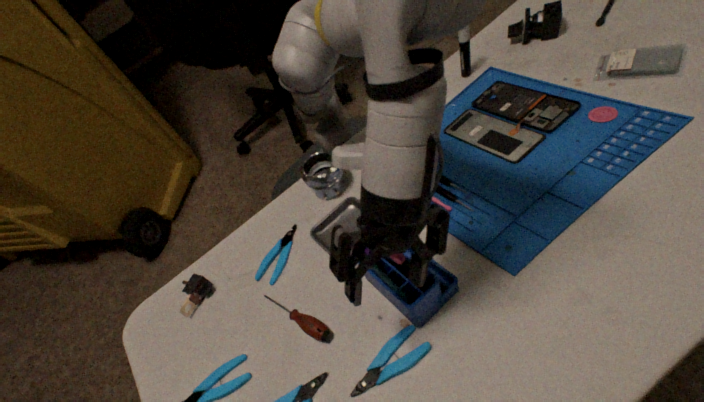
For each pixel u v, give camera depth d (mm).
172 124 2383
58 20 1482
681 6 793
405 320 594
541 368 512
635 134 663
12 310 1826
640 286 536
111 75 1617
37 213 1530
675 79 705
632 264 554
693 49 730
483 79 847
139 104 1721
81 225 1563
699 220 565
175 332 714
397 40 314
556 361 512
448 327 570
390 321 600
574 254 581
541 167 677
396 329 591
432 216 460
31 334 1708
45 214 1525
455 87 864
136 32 2729
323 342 614
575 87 760
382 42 323
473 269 609
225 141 2125
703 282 523
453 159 745
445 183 708
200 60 1494
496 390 511
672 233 564
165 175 1859
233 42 1428
